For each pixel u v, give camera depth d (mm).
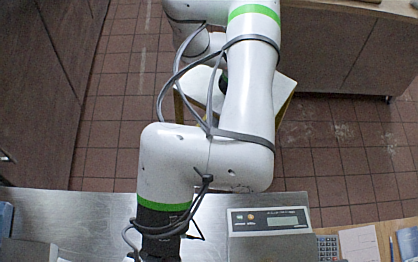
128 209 927
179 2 755
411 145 2096
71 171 1929
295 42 1714
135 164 1971
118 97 2208
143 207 562
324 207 1869
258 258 797
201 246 882
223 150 534
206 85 1351
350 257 998
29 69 1254
